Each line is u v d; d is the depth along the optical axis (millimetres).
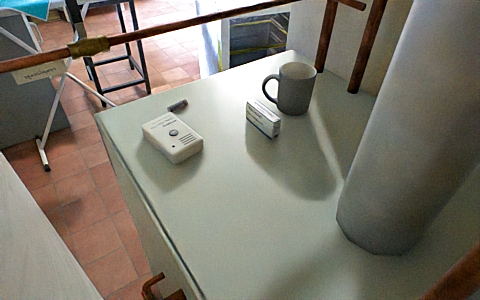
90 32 3238
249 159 606
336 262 455
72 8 488
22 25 1648
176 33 3230
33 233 180
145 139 646
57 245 225
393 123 341
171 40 3108
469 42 254
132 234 1529
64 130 2093
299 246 473
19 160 1887
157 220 504
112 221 1583
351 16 796
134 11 1985
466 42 255
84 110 2258
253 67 866
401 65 314
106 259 1433
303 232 491
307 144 639
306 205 528
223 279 435
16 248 148
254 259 457
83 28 509
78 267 283
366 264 453
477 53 254
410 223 405
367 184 407
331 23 755
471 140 306
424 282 434
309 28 930
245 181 566
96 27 3332
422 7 278
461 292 177
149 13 3633
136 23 2036
